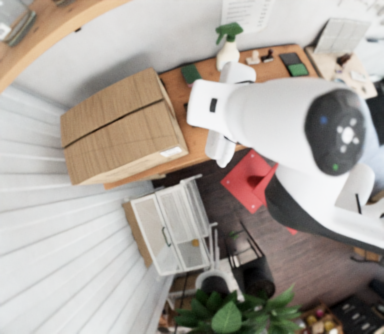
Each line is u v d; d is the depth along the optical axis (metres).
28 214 0.333
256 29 0.504
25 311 0.197
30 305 0.217
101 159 0.405
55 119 0.545
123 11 0.309
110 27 0.346
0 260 0.202
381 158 1.344
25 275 0.252
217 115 0.207
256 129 0.136
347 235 0.141
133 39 0.427
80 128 0.409
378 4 0.253
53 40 0.149
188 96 0.645
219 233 1.508
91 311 0.392
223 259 1.363
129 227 0.896
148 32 0.419
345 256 1.367
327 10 0.375
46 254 0.343
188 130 0.642
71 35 0.308
